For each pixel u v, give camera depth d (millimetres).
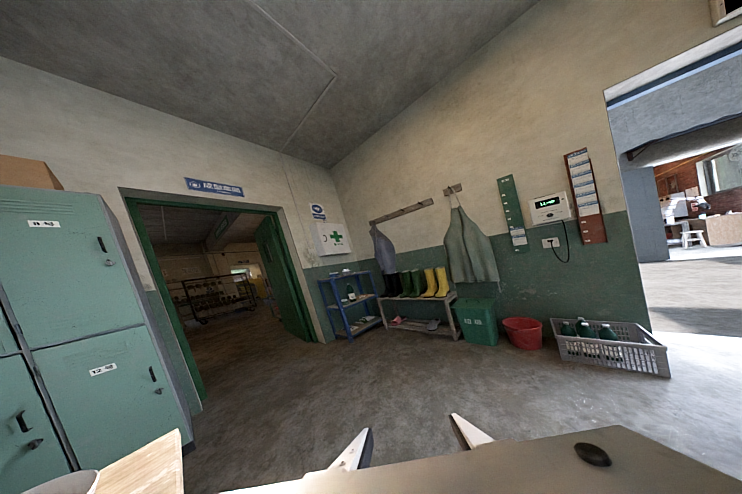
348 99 1496
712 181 4139
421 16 1051
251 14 931
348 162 2262
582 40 1010
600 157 1063
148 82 1148
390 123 1809
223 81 1213
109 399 765
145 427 818
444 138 1543
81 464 698
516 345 1340
